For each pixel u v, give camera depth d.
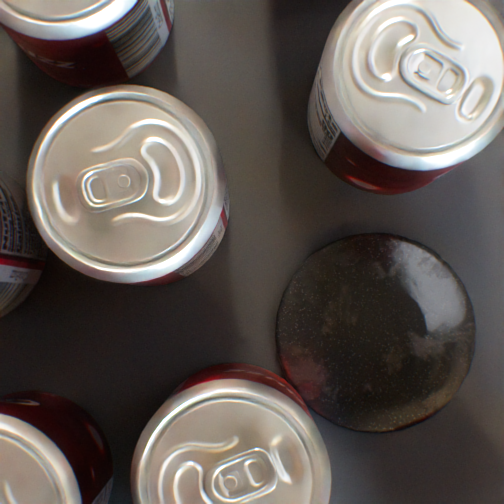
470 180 0.419
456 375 0.410
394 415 0.409
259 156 0.420
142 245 0.328
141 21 0.359
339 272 0.411
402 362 0.408
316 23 0.422
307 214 0.419
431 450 0.415
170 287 0.418
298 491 0.326
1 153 0.420
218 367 0.392
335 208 0.419
